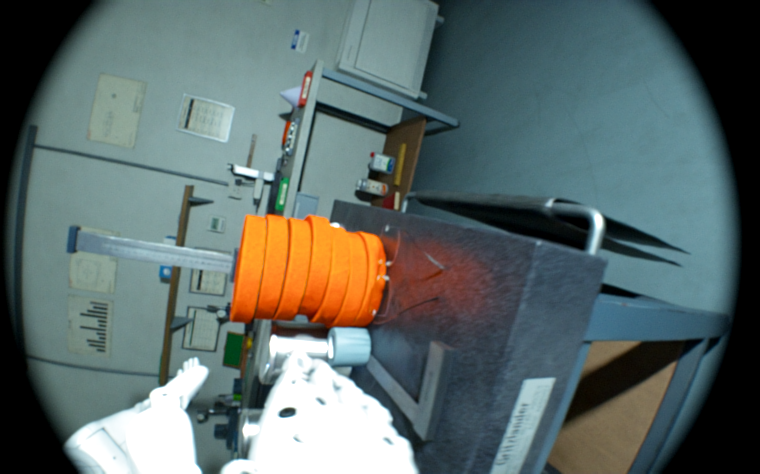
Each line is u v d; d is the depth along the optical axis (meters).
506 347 0.248
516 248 0.256
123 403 2.049
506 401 0.255
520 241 0.254
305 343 0.487
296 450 0.105
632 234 0.565
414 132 1.979
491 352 0.260
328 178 2.323
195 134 1.945
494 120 1.618
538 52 1.395
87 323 1.886
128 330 1.996
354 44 2.025
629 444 0.620
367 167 2.417
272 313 0.421
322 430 0.124
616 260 0.970
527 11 1.486
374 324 0.465
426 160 2.179
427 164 2.158
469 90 1.855
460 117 1.897
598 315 0.343
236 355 2.210
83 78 1.646
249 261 0.381
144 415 0.113
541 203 0.413
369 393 0.442
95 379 1.954
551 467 0.766
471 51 1.892
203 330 2.175
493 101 1.645
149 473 0.090
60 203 1.723
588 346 0.355
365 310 0.452
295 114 1.883
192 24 1.823
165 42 1.787
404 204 0.784
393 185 2.125
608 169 1.037
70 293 1.823
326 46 2.149
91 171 1.765
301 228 0.435
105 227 1.849
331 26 2.135
